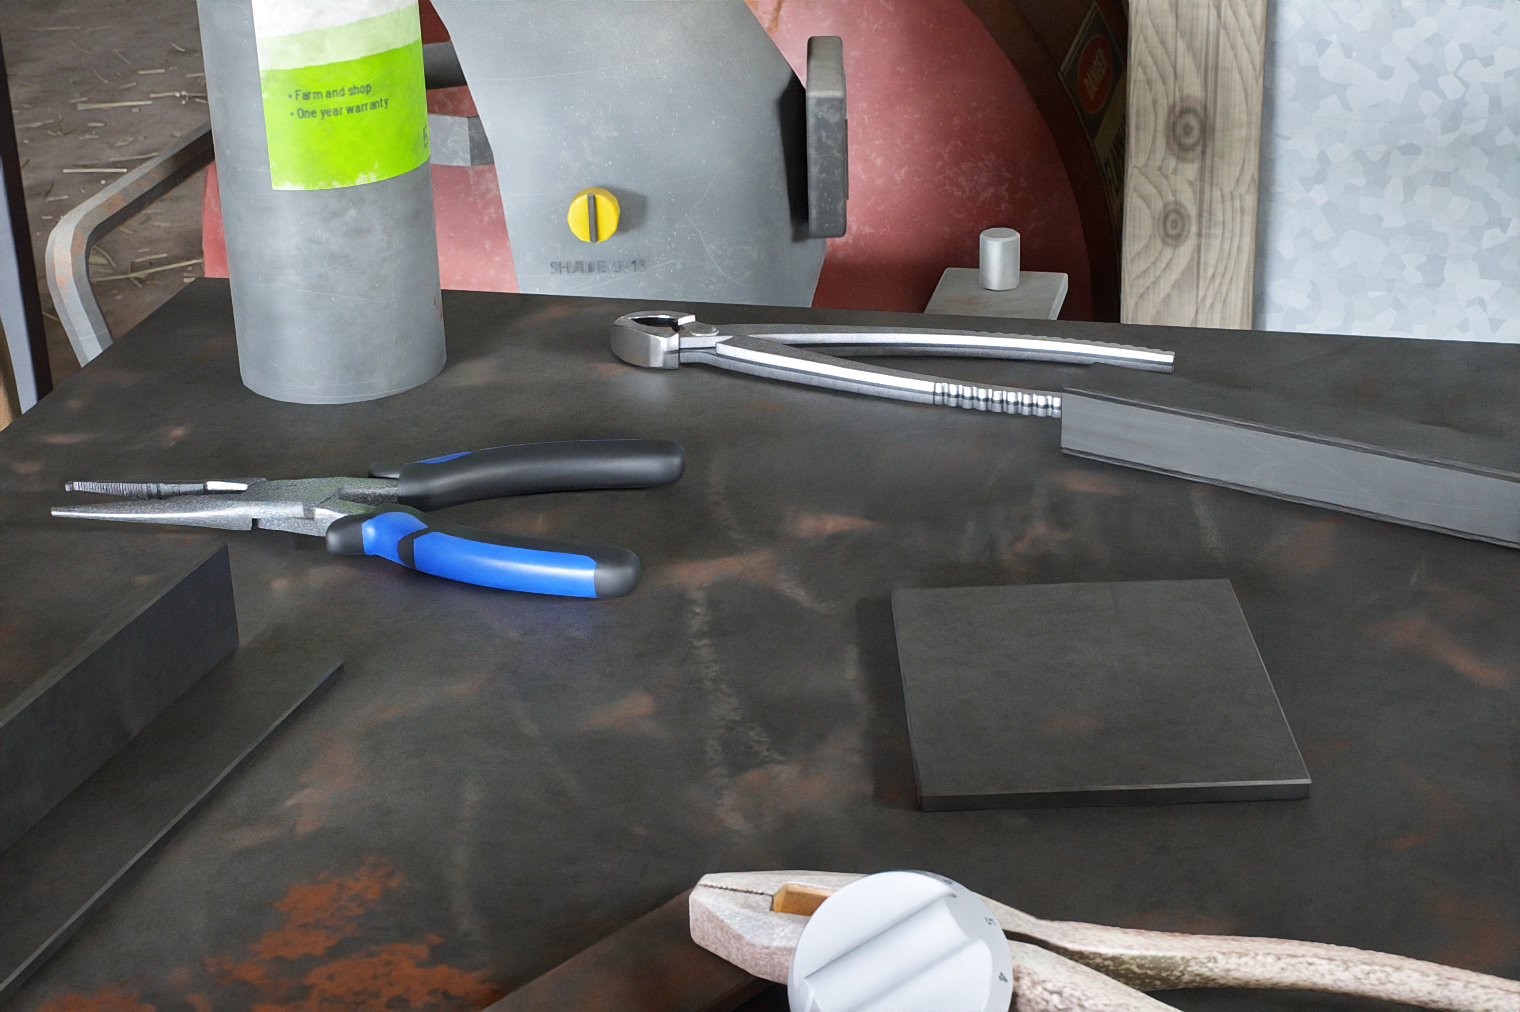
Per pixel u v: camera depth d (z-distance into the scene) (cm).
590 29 133.0
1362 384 93.4
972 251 198.5
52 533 85.1
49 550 83.9
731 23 138.3
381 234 93.0
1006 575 80.1
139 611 71.0
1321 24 176.0
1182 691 71.8
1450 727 70.7
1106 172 202.8
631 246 135.7
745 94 137.2
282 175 91.3
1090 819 67.0
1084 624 75.6
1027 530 83.0
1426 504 81.7
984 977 56.6
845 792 68.6
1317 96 178.0
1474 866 64.4
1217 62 174.7
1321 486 83.5
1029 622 75.9
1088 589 77.7
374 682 75.0
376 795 69.2
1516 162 176.8
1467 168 177.7
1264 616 77.1
